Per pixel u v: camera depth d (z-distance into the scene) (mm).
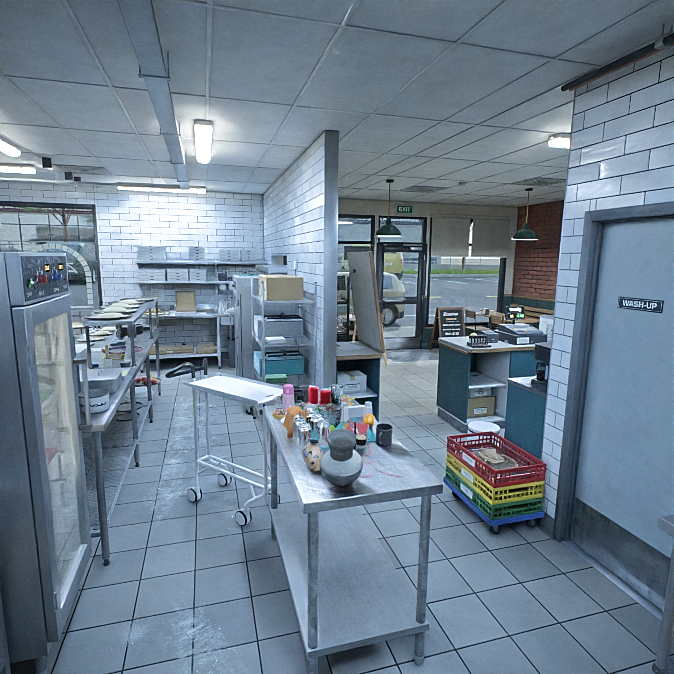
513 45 2306
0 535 1796
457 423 4944
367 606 2126
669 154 2193
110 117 3586
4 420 1733
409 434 4776
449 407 5092
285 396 2719
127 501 3417
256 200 7894
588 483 2831
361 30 2155
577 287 2756
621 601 2471
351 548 2548
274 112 3418
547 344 3344
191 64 2577
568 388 2853
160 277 7247
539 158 4876
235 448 4380
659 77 2229
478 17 2041
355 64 2550
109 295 7494
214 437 4639
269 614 2354
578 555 2852
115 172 5983
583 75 2649
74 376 2296
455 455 3376
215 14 2040
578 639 2221
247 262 7580
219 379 3436
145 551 2846
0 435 1738
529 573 2683
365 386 4547
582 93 2678
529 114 3399
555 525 3005
